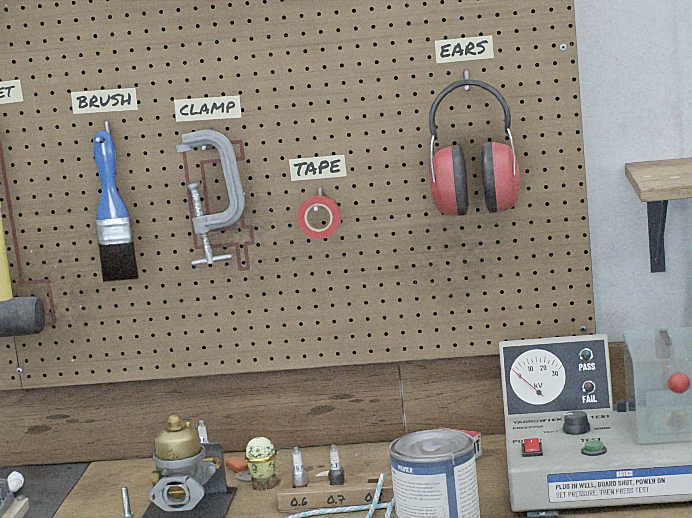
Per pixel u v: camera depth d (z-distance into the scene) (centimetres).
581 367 209.7
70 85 216.1
